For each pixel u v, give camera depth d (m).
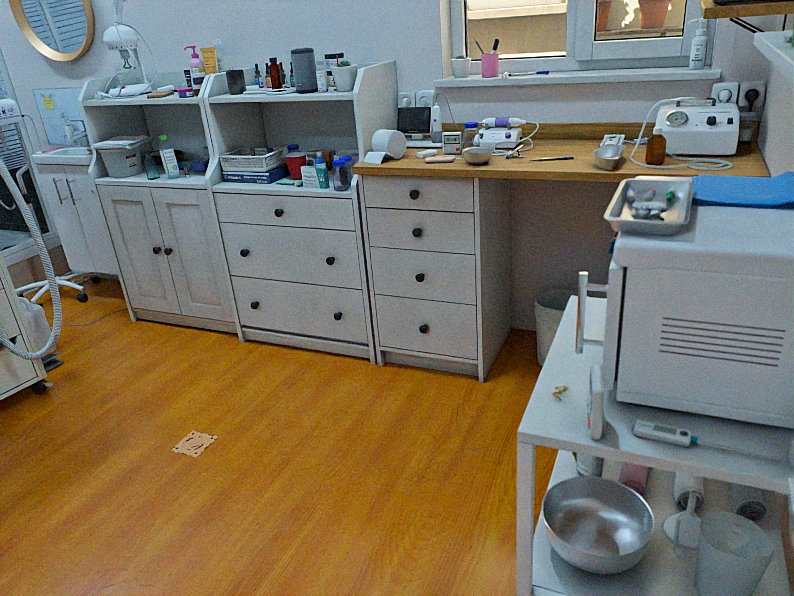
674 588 0.982
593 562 0.968
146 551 1.766
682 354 0.826
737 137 1.889
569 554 0.988
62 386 2.635
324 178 2.359
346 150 2.608
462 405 2.290
